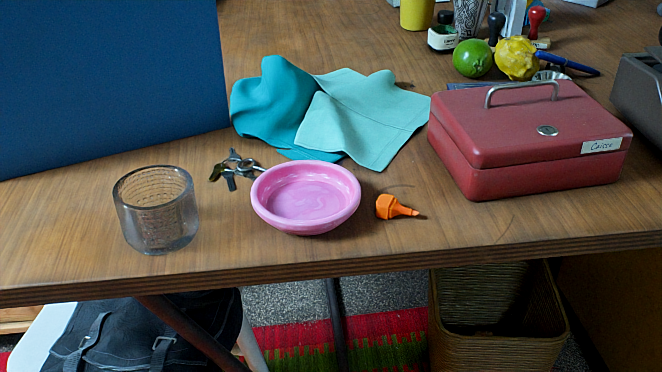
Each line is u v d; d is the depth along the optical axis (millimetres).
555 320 1209
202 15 756
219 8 1255
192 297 893
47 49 695
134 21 722
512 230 671
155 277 619
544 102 763
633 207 705
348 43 1103
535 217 690
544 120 726
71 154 774
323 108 833
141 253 642
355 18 1206
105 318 867
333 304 1542
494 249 658
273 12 1235
